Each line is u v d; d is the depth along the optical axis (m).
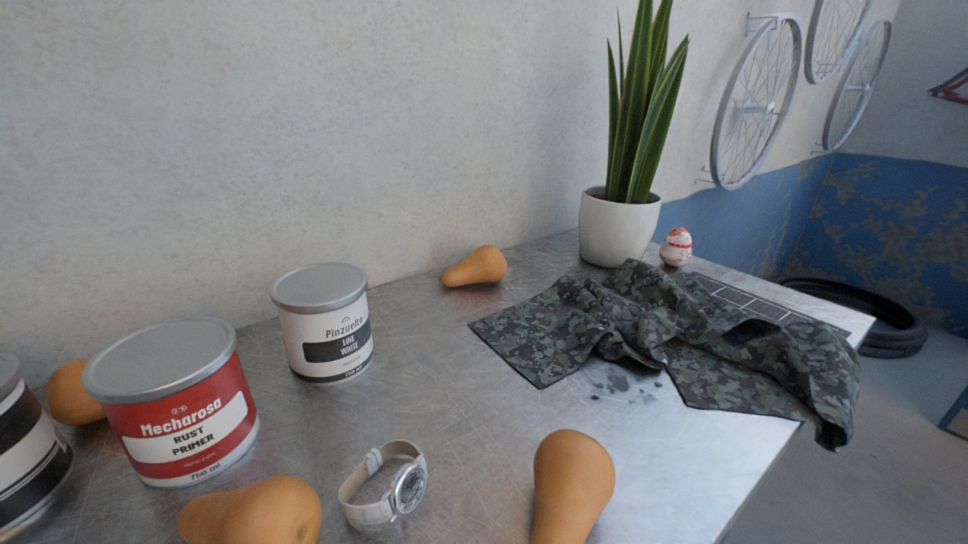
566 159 0.873
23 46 0.361
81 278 0.447
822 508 1.215
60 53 0.376
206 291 0.531
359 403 0.437
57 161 0.401
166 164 0.455
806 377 0.442
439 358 0.510
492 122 0.713
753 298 0.664
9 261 0.407
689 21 0.957
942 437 1.472
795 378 0.450
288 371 0.482
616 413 0.432
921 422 1.536
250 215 0.528
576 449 0.311
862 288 2.253
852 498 1.247
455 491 0.347
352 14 0.513
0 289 0.411
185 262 0.503
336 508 0.331
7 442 0.302
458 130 0.676
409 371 0.486
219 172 0.489
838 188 2.297
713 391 0.461
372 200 0.628
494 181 0.769
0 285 0.410
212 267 0.524
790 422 0.425
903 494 1.263
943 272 2.051
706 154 1.279
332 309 0.422
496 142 0.736
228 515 0.267
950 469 1.349
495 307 0.626
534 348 0.527
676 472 0.368
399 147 0.622
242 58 0.461
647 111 0.660
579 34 0.760
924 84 1.944
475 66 0.650
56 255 0.427
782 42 1.310
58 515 0.321
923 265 2.102
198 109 0.454
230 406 0.352
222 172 0.491
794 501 1.234
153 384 0.302
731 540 1.125
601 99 0.869
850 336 0.573
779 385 0.473
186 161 0.465
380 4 0.528
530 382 0.473
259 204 0.530
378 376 0.477
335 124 0.551
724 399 0.450
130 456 0.329
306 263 0.600
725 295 0.671
